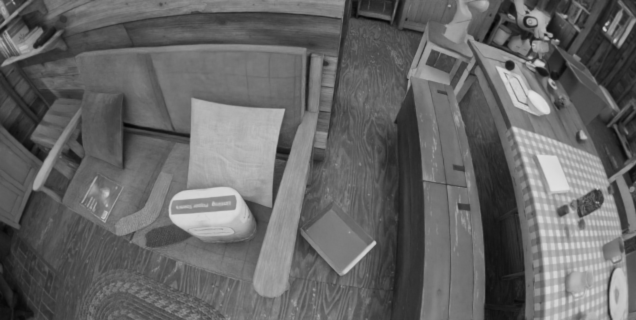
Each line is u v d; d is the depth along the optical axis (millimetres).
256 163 850
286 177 816
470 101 1931
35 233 1079
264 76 782
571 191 607
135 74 851
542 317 389
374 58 2191
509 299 1006
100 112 882
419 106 1219
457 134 1123
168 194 948
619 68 1697
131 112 1018
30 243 1022
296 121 929
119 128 942
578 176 646
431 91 1296
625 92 1675
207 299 1058
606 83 2114
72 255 1065
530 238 617
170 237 838
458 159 1037
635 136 1510
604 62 1916
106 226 854
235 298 1075
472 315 653
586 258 450
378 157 1565
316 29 773
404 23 2497
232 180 866
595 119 2069
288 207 758
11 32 586
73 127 944
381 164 1536
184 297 1048
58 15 709
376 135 1666
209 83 841
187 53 783
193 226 620
